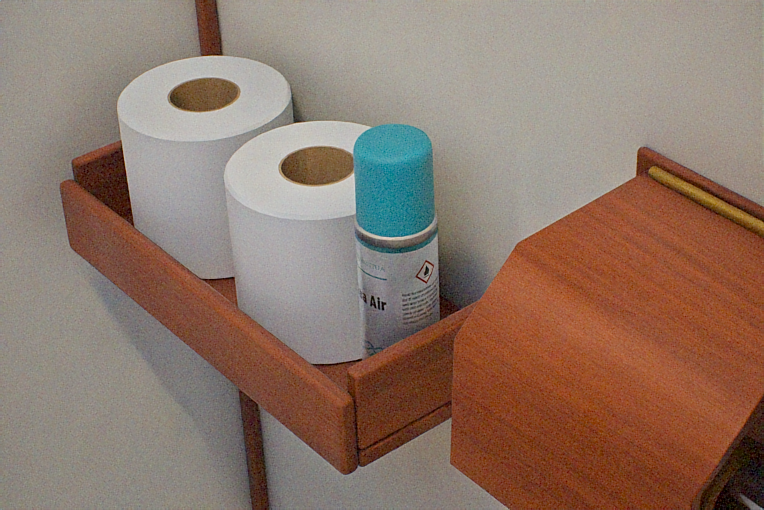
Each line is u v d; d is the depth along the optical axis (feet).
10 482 3.679
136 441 3.874
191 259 3.203
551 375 2.262
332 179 3.035
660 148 2.503
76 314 3.596
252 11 3.334
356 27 3.049
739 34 2.282
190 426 3.968
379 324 2.798
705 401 2.114
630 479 2.157
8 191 3.347
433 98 2.937
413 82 2.968
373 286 2.759
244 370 2.941
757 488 2.250
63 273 3.525
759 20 2.242
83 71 3.339
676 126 2.455
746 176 2.377
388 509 3.693
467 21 2.770
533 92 2.700
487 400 2.363
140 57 3.414
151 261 3.091
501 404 2.338
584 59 2.566
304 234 2.826
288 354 2.811
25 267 3.455
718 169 2.418
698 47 2.355
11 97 3.257
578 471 2.243
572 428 2.222
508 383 2.307
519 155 2.796
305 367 2.779
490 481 2.427
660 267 2.302
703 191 2.420
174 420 3.925
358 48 3.071
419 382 2.800
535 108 2.712
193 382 3.911
